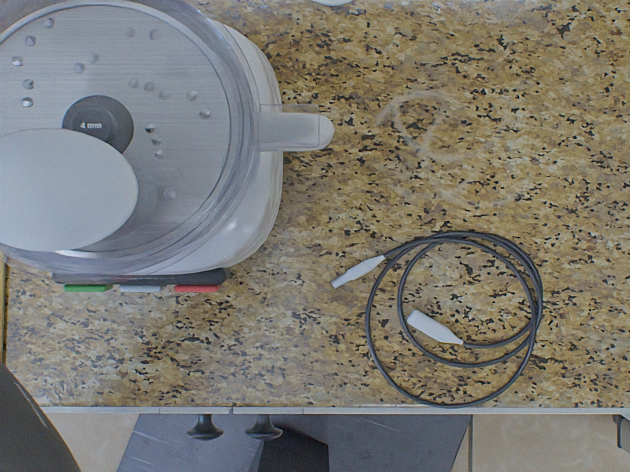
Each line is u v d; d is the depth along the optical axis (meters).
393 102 0.923
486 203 0.923
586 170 0.923
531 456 1.837
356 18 0.923
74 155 0.552
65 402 0.923
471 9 0.923
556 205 0.923
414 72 0.923
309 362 0.923
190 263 0.802
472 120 0.923
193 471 1.825
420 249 0.923
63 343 0.923
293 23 0.923
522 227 0.923
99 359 0.923
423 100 0.923
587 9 0.923
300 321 0.923
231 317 0.923
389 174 0.923
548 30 0.923
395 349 0.923
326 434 1.825
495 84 0.923
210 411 0.981
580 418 1.837
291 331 0.923
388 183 0.923
